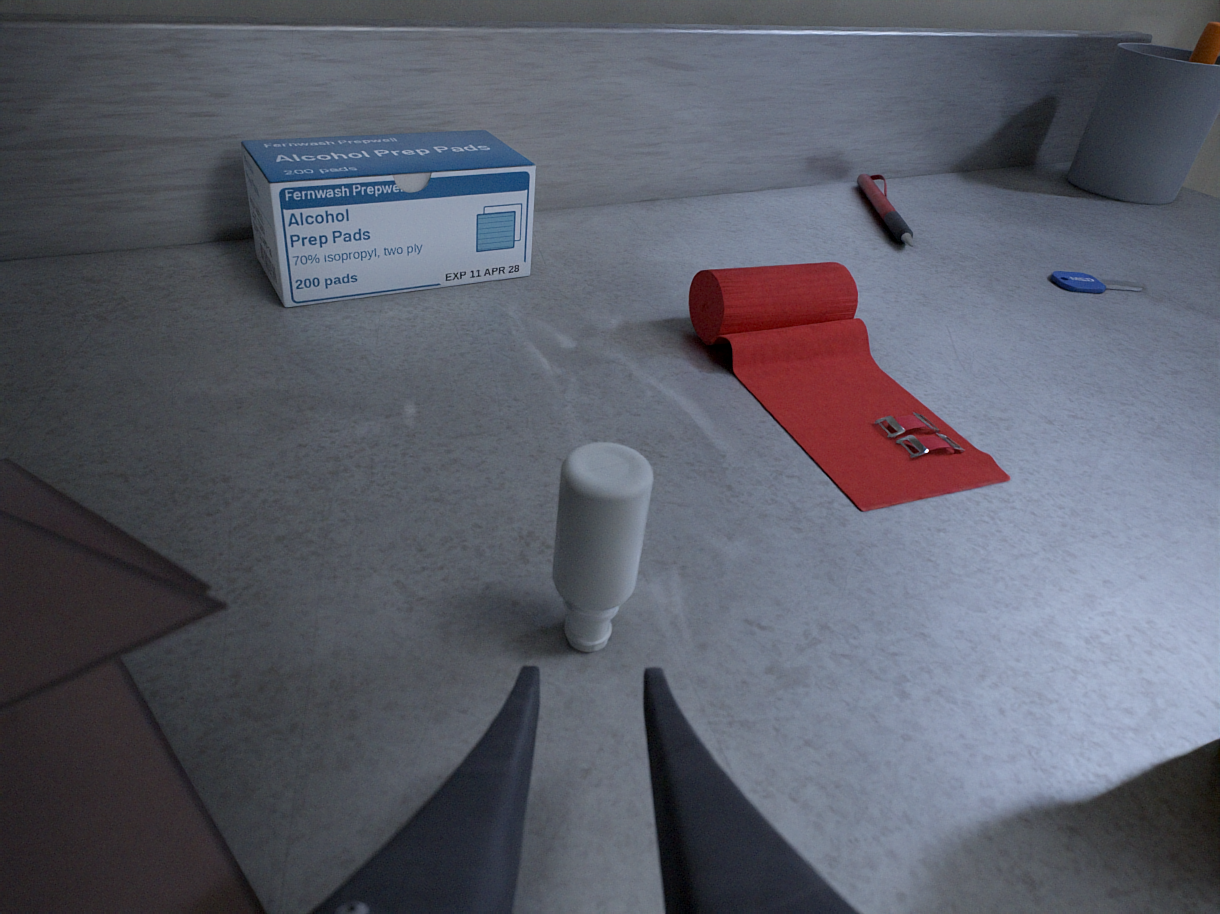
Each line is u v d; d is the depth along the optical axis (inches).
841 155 23.73
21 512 7.05
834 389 14.22
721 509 11.29
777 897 3.71
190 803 7.23
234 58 15.36
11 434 11.20
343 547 10.02
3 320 13.61
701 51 19.86
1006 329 16.97
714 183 22.11
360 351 13.85
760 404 13.65
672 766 4.95
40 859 6.74
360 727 8.02
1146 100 24.08
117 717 7.85
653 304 16.39
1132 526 11.84
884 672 9.20
